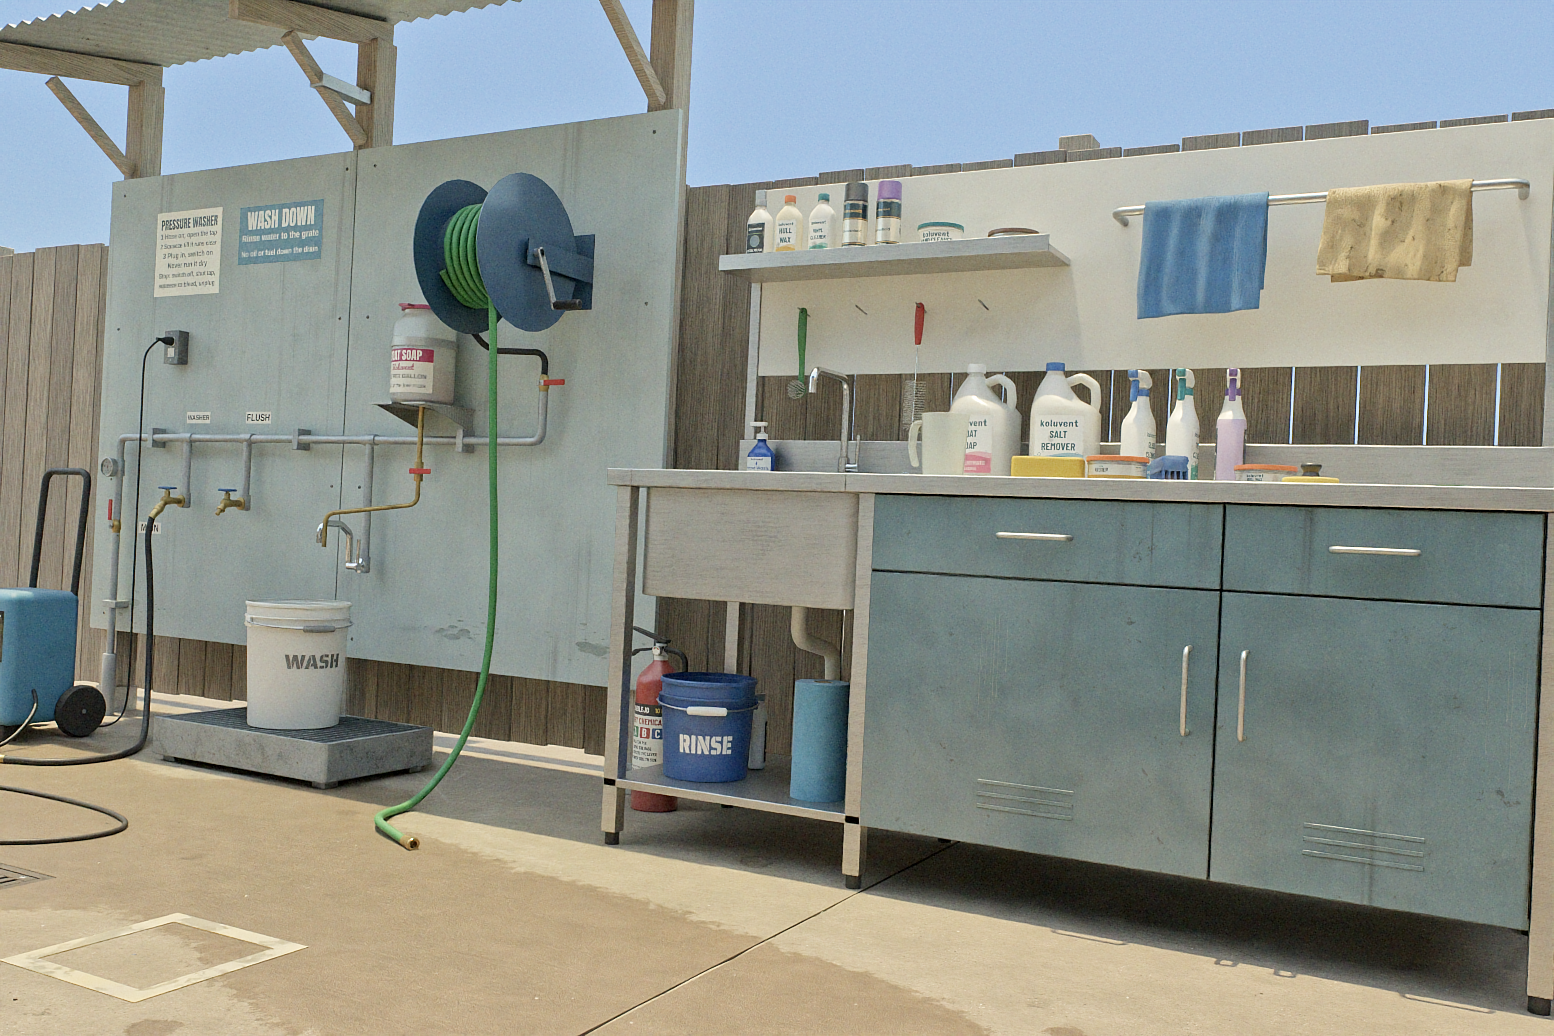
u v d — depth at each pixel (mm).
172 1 4064
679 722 3198
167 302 4771
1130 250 3245
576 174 3931
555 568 3926
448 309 3704
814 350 3643
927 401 3664
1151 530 2590
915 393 3681
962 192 3454
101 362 5335
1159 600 2579
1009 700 2715
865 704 2865
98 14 4181
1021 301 3371
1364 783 2400
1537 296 2835
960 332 3445
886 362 3541
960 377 3621
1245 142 3288
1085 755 2638
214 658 4979
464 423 4057
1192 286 3059
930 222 3326
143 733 4259
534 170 4005
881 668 2850
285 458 4468
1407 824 2365
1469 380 3044
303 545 4416
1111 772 2613
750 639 3906
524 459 3992
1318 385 3193
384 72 4382
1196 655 2544
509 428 4022
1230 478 2973
